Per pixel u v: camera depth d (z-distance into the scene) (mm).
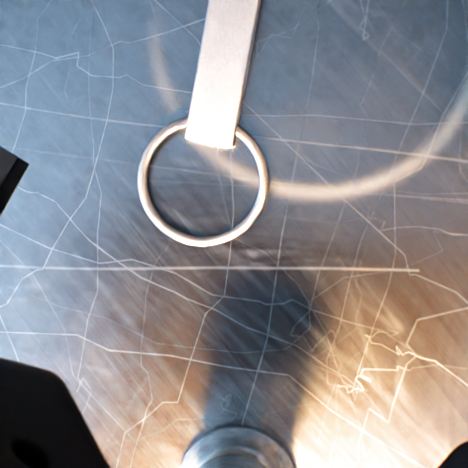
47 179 238
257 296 232
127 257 236
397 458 230
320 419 232
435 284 227
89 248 237
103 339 238
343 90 227
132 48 233
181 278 235
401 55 225
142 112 234
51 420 61
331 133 228
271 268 232
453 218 225
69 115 236
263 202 228
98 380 239
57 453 58
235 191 232
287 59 228
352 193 228
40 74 236
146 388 237
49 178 238
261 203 228
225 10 220
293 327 232
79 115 236
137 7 232
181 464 234
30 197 239
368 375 230
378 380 230
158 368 237
